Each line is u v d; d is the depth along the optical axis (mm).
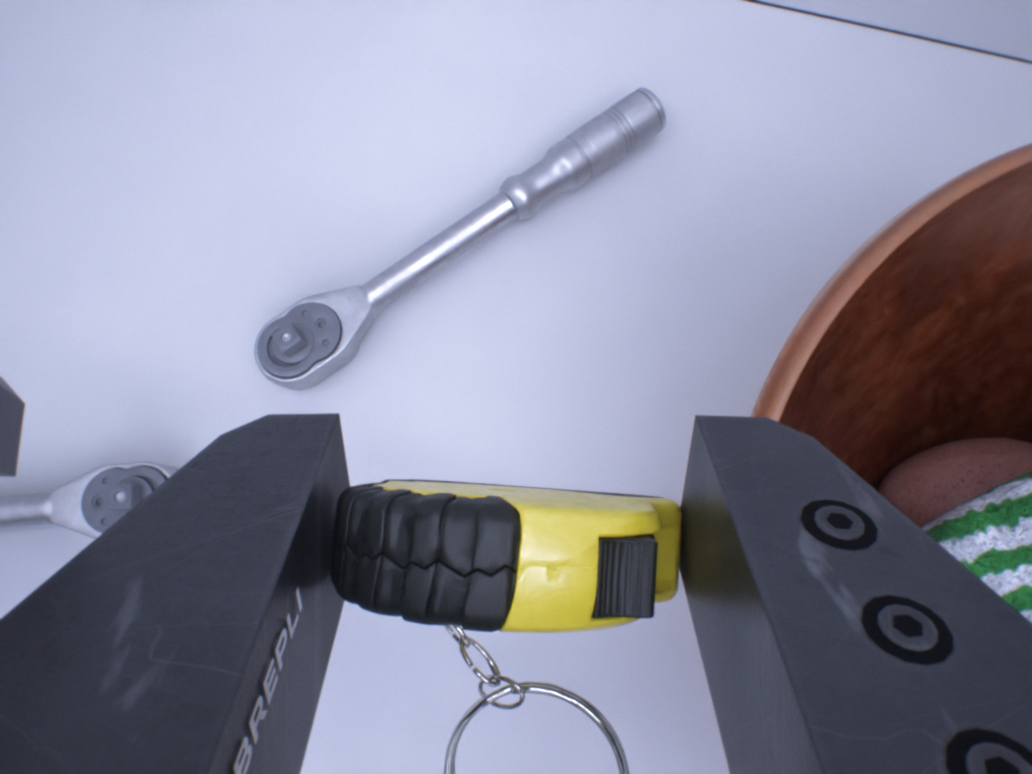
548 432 384
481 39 441
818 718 63
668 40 435
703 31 436
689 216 409
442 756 351
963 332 293
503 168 420
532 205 392
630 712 352
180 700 64
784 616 72
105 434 394
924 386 307
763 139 418
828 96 422
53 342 407
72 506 365
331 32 446
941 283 268
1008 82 420
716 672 90
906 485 298
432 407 390
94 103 442
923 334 286
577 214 412
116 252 418
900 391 303
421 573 79
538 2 445
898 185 408
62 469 391
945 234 245
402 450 385
